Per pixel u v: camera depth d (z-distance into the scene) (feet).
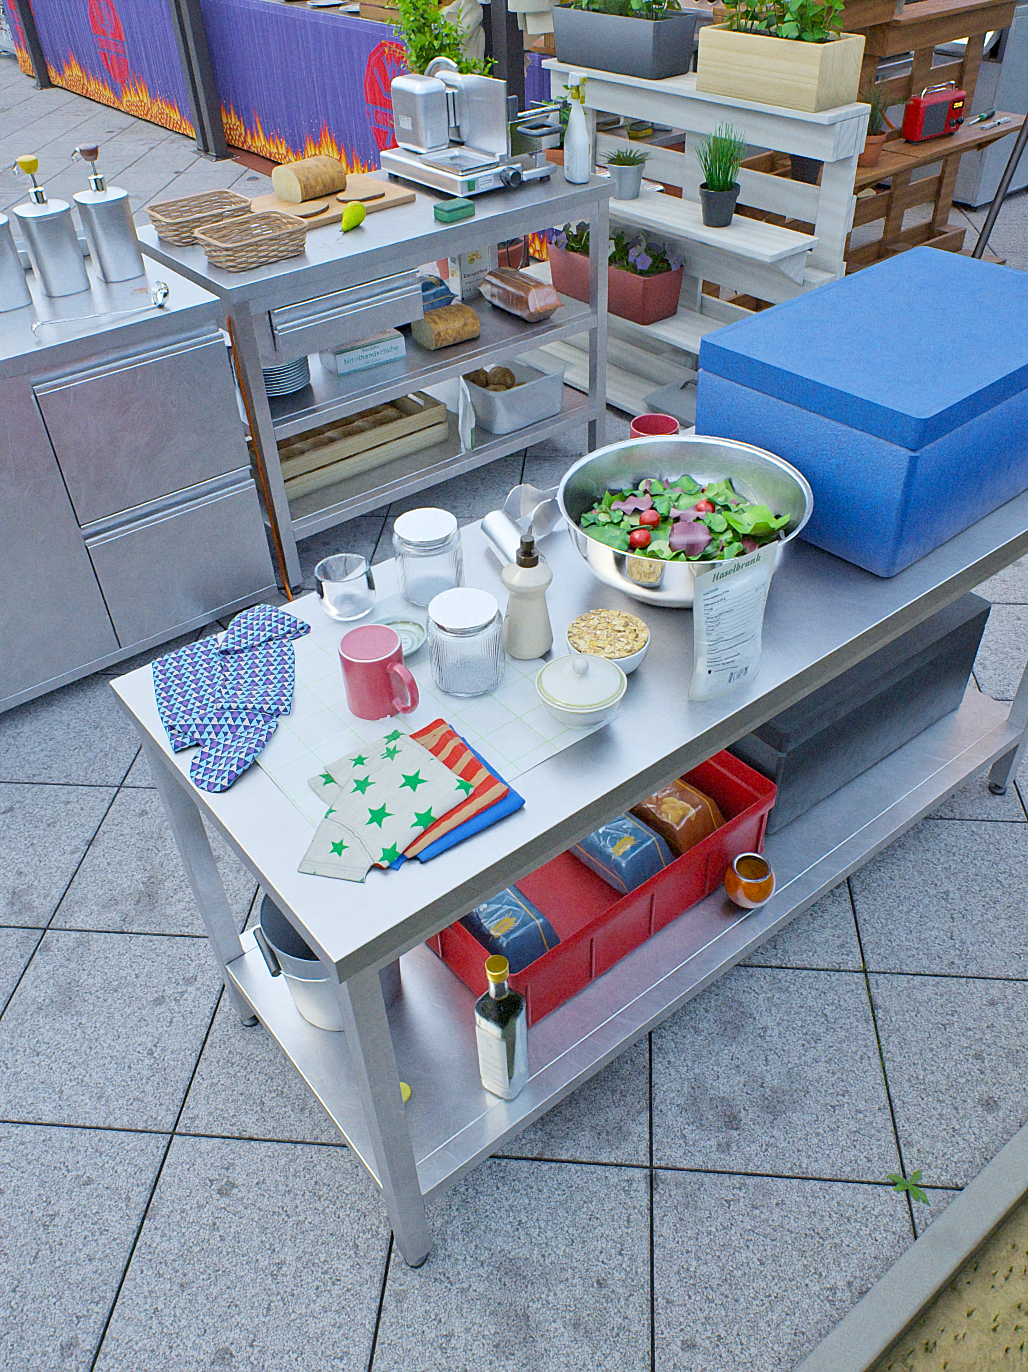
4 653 8.228
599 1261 5.367
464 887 3.916
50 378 7.528
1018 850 7.294
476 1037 5.619
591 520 5.340
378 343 9.781
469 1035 5.629
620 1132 5.875
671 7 10.770
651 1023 5.698
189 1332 5.188
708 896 6.271
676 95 10.800
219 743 4.480
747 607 4.428
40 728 8.662
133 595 8.680
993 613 9.352
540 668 4.819
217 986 6.704
